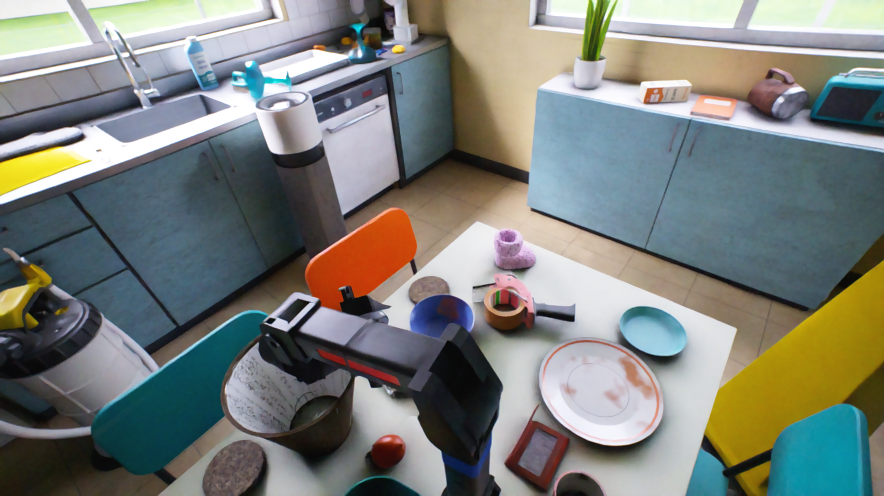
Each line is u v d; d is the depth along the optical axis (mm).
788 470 749
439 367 400
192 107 2035
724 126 1644
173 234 1724
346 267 1142
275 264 2293
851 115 1523
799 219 1658
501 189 2838
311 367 546
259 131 1851
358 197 2575
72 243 1466
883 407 1024
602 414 798
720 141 1681
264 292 2196
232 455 773
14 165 1490
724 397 1304
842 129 1539
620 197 2112
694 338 928
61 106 1750
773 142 1572
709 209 1858
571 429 767
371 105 2369
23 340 1157
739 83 1798
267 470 761
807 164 1545
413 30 2524
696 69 1868
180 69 2038
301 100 1721
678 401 816
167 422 854
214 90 2055
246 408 706
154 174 1583
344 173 2406
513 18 2281
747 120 1654
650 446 753
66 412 1359
